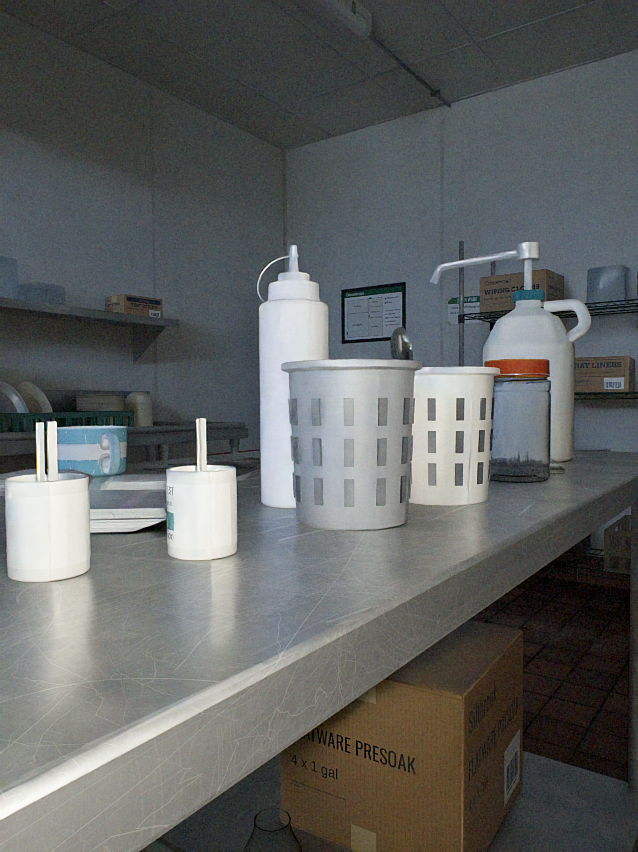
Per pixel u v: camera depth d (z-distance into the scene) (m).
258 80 3.690
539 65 3.546
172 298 3.883
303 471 0.540
